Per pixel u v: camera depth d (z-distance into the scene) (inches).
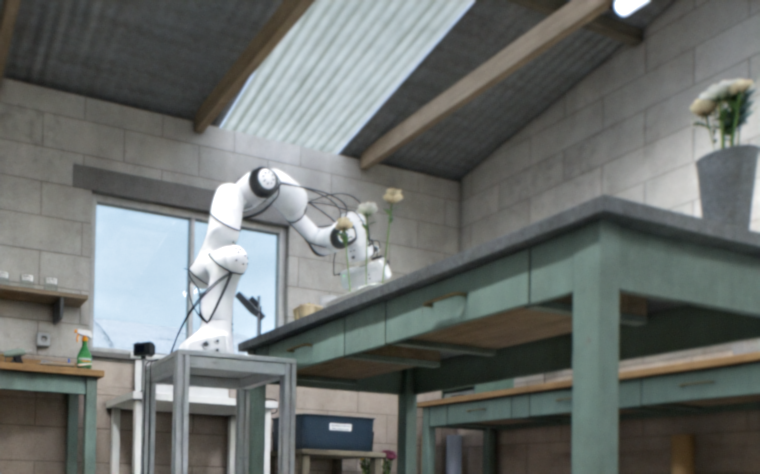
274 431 174.84
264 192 90.66
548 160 175.73
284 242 183.79
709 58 140.68
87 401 141.38
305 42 152.38
